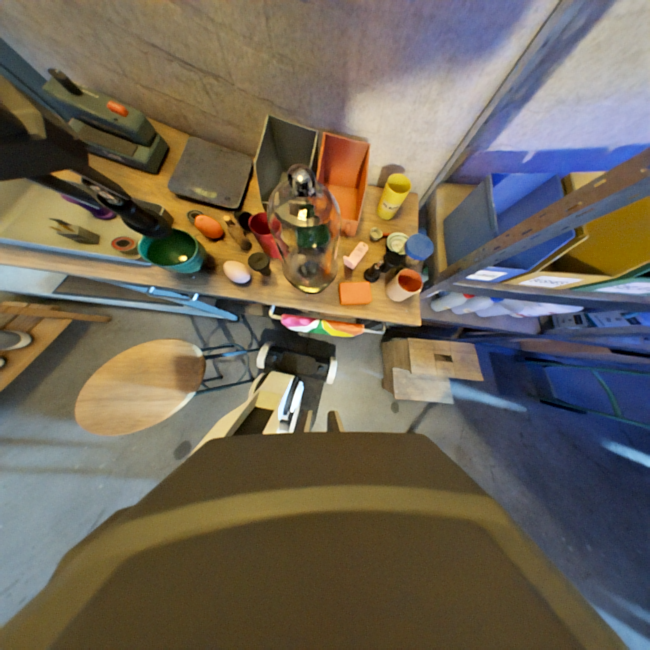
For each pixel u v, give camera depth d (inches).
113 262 17.07
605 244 17.71
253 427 16.84
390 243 21.01
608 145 21.22
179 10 16.61
